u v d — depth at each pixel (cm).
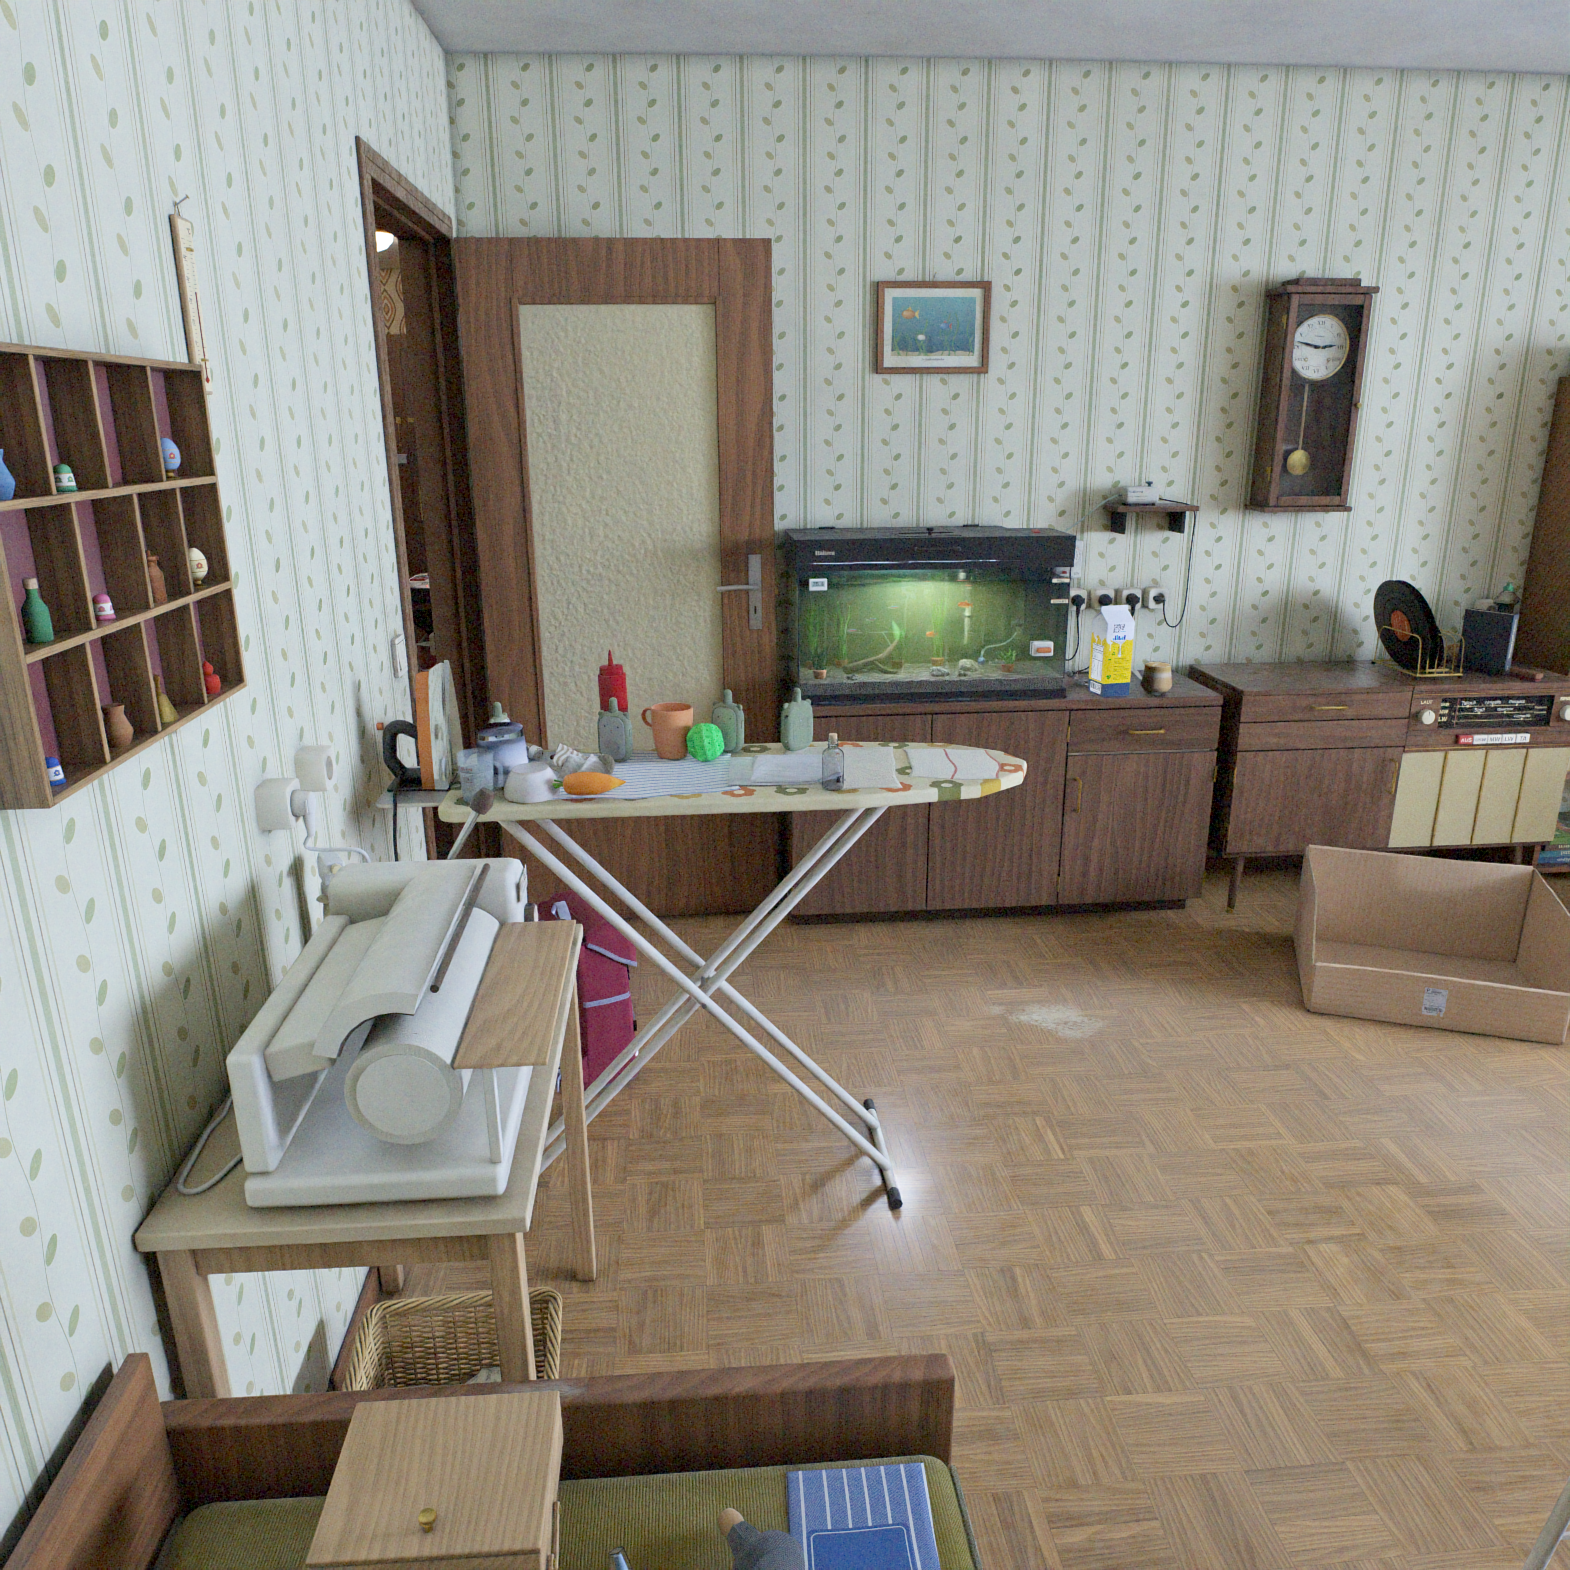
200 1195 129.8
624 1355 198.9
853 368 351.8
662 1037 234.3
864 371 352.3
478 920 155.2
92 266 121.7
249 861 161.3
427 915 139.3
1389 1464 175.5
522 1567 100.3
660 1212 235.2
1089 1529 166.1
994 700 346.3
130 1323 122.6
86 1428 108.8
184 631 133.8
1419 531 380.3
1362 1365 194.4
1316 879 348.2
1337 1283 213.2
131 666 121.9
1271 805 359.5
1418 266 355.4
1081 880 364.2
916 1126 263.2
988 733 347.6
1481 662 368.9
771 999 321.8
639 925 369.9
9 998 103.1
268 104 176.9
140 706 123.2
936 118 333.1
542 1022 132.4
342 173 216.4
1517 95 342.8
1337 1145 253.9
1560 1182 240.0
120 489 116.5
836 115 330.9
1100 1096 273.9
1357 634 389.1
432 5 281.6
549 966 146.0
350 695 212.8
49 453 103.7
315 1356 180.6
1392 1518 166.7
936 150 335.6
